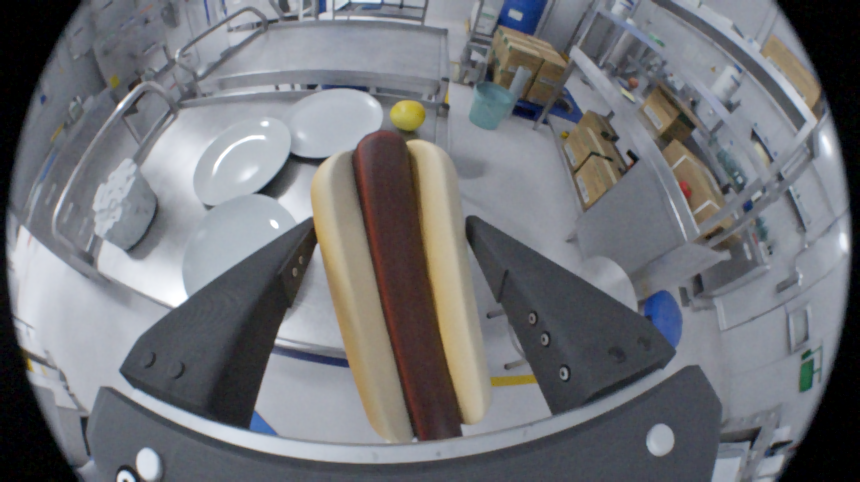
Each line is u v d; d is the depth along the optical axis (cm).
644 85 270.0
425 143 9.5
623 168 145.3
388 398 9.4
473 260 135.2
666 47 198.8
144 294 22.8
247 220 33.0
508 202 157.8
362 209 9.7
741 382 93.3
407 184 9.5
